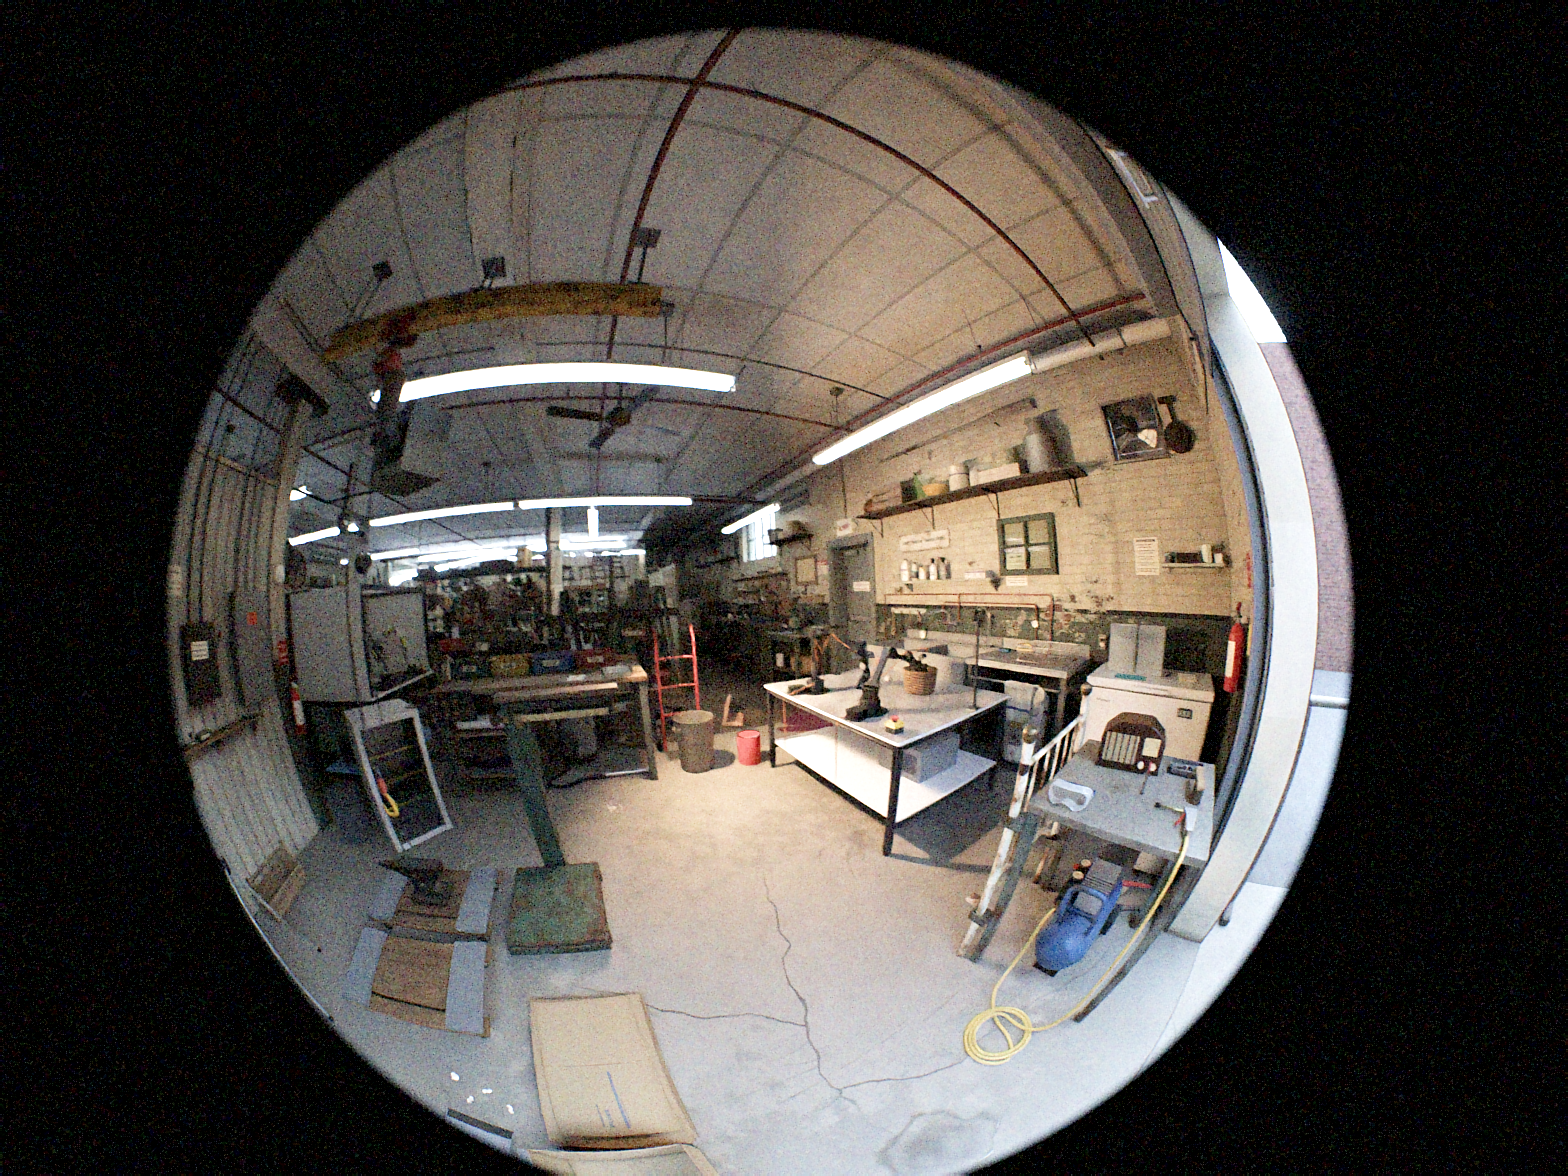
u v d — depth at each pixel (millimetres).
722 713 4357
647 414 3451
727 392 3160
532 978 746
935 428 3211
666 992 836
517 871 1294
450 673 4561
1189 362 613
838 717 2004
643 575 10334
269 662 720
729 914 1305
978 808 1899
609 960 956
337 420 1446
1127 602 1732
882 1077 410
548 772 2646
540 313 1062
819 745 2730
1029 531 2478
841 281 1627
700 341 2293
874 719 1920
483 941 824
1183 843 324
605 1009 667
